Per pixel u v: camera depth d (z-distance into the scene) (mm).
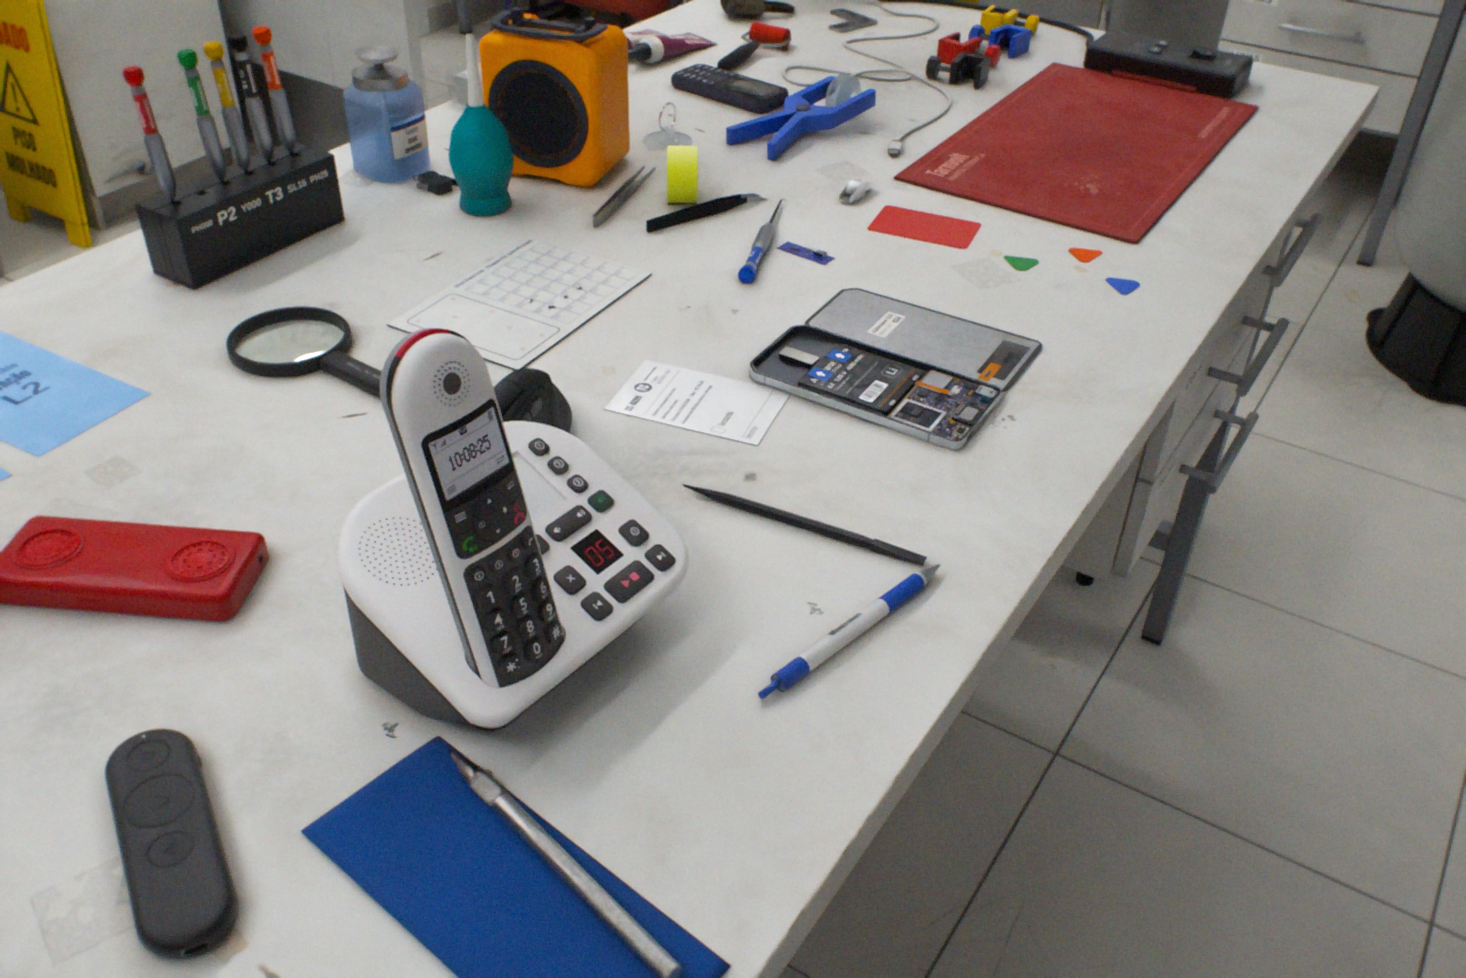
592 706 616
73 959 501
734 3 1464
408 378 504
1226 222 1078
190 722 601
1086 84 1332
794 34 1450
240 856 542
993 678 1763
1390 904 1487
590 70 1030
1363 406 2349
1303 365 2461
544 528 627
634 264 987
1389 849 1548
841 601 682
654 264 988
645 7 3698
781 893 534
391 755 588
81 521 692
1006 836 1549
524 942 510
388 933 514
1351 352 2506
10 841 545
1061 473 781
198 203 923
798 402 836
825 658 641
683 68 1348
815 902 539
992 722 1697
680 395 837
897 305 941
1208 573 1956
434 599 583
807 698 624
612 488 657
